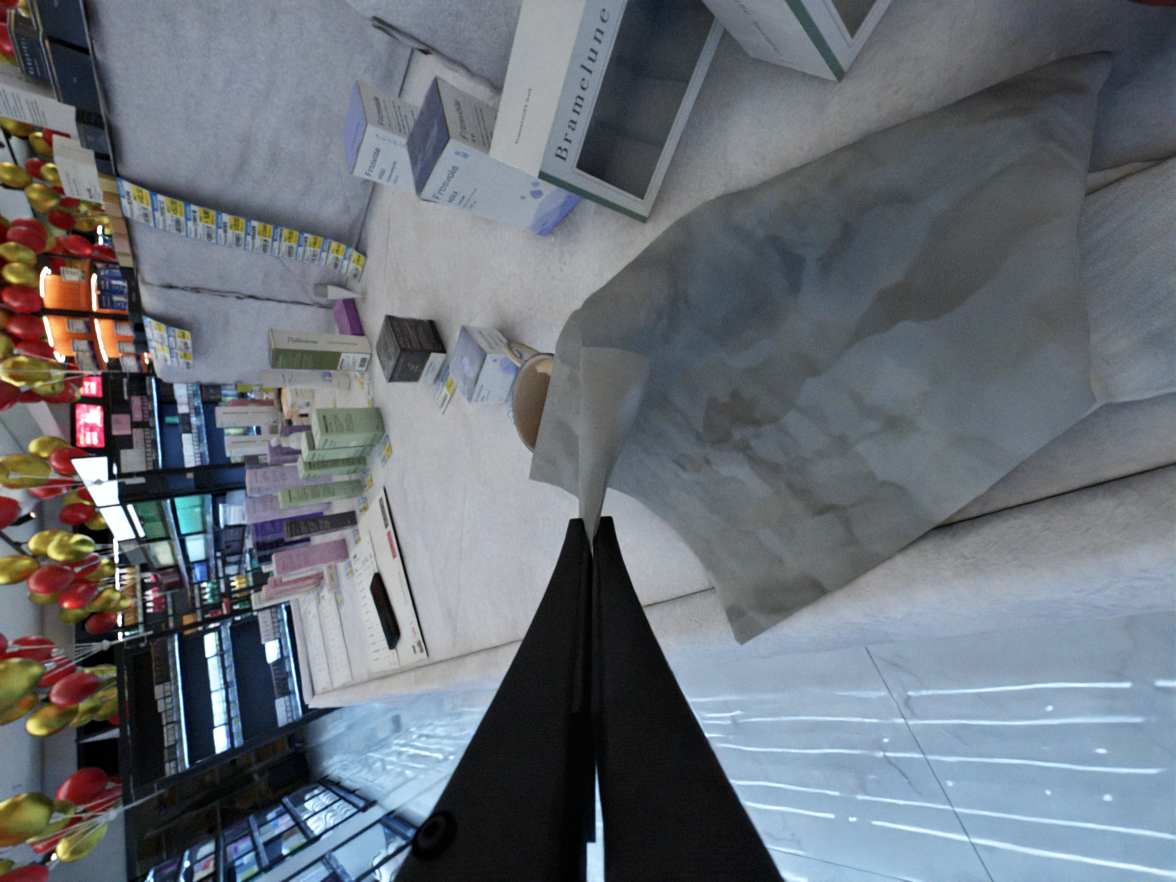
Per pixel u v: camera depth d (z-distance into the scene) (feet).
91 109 1.886
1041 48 0.603
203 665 9.120
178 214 2.243
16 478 7.955
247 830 16.467
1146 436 0.565
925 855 2.842
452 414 2.038
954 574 0.668
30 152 24.527
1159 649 2.069
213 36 1.760
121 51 1.706
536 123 0.870
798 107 0.836
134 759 7.967
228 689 8.276
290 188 2.400
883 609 0.730
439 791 9.328
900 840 2.941
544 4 0.824
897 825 2.947
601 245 1.249
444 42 1.285
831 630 0.842
